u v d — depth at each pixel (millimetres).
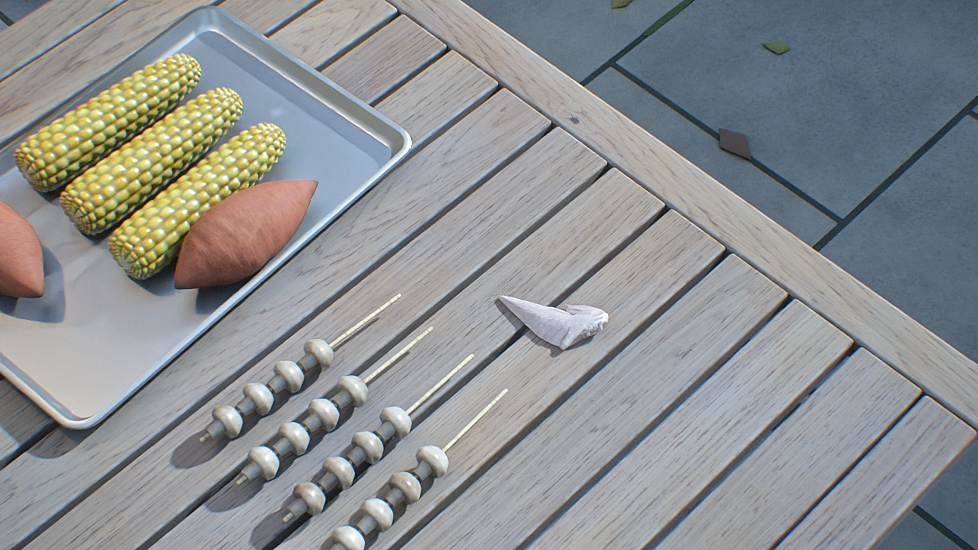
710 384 1224
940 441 1192
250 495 1176
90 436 1207
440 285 1282
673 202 1327
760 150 2302
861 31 2436
